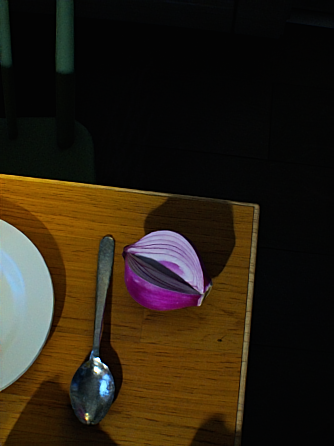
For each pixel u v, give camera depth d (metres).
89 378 0.777
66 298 0.817
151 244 0.793
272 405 1.534
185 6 1.862
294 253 1.674
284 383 1.554
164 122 1.803
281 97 1.843
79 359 0.789
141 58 1.879
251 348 1.583
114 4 1.881
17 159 1.219
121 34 1.909
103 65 1.868
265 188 1.739
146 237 0.795
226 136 1.792
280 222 1.704
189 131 1.795
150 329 0.805
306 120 1.817
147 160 1.760
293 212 1.716
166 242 0.788
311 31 1.931
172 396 0.776
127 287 0.784
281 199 1.728
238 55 1.891
